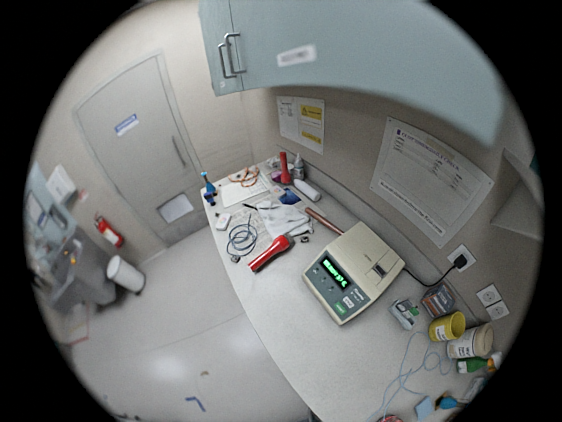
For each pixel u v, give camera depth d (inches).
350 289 14.27
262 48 6.59
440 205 11.68
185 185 56.17
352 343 13.83
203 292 53.21
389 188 17.95
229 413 21.22
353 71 3.91
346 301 14.13
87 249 30.12
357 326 15.16
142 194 45.63
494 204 5.09
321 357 13.30
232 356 37.11
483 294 6.40
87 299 39.05
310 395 9.96
